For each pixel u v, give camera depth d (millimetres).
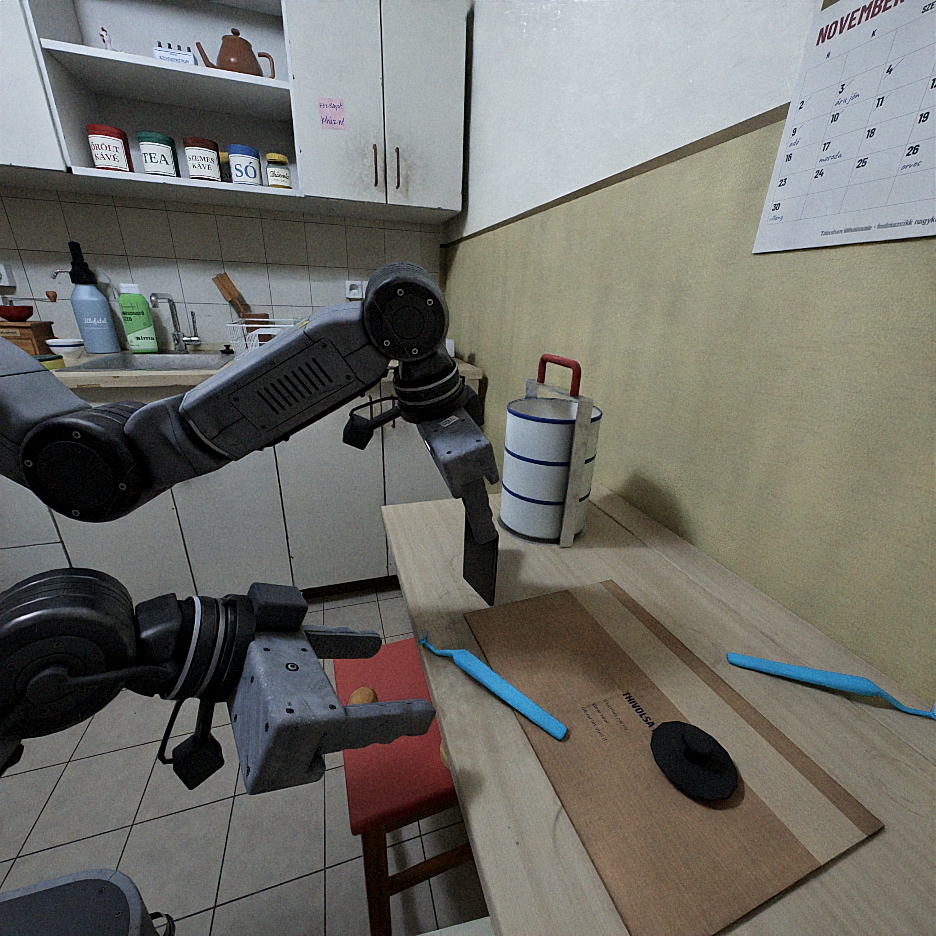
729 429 579
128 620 240
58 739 1092
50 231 1396
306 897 821
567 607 503
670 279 656
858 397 436
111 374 1114
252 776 222
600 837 287
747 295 540
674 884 265
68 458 352
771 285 510
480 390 1521
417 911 807
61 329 1495
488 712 377
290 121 1465
